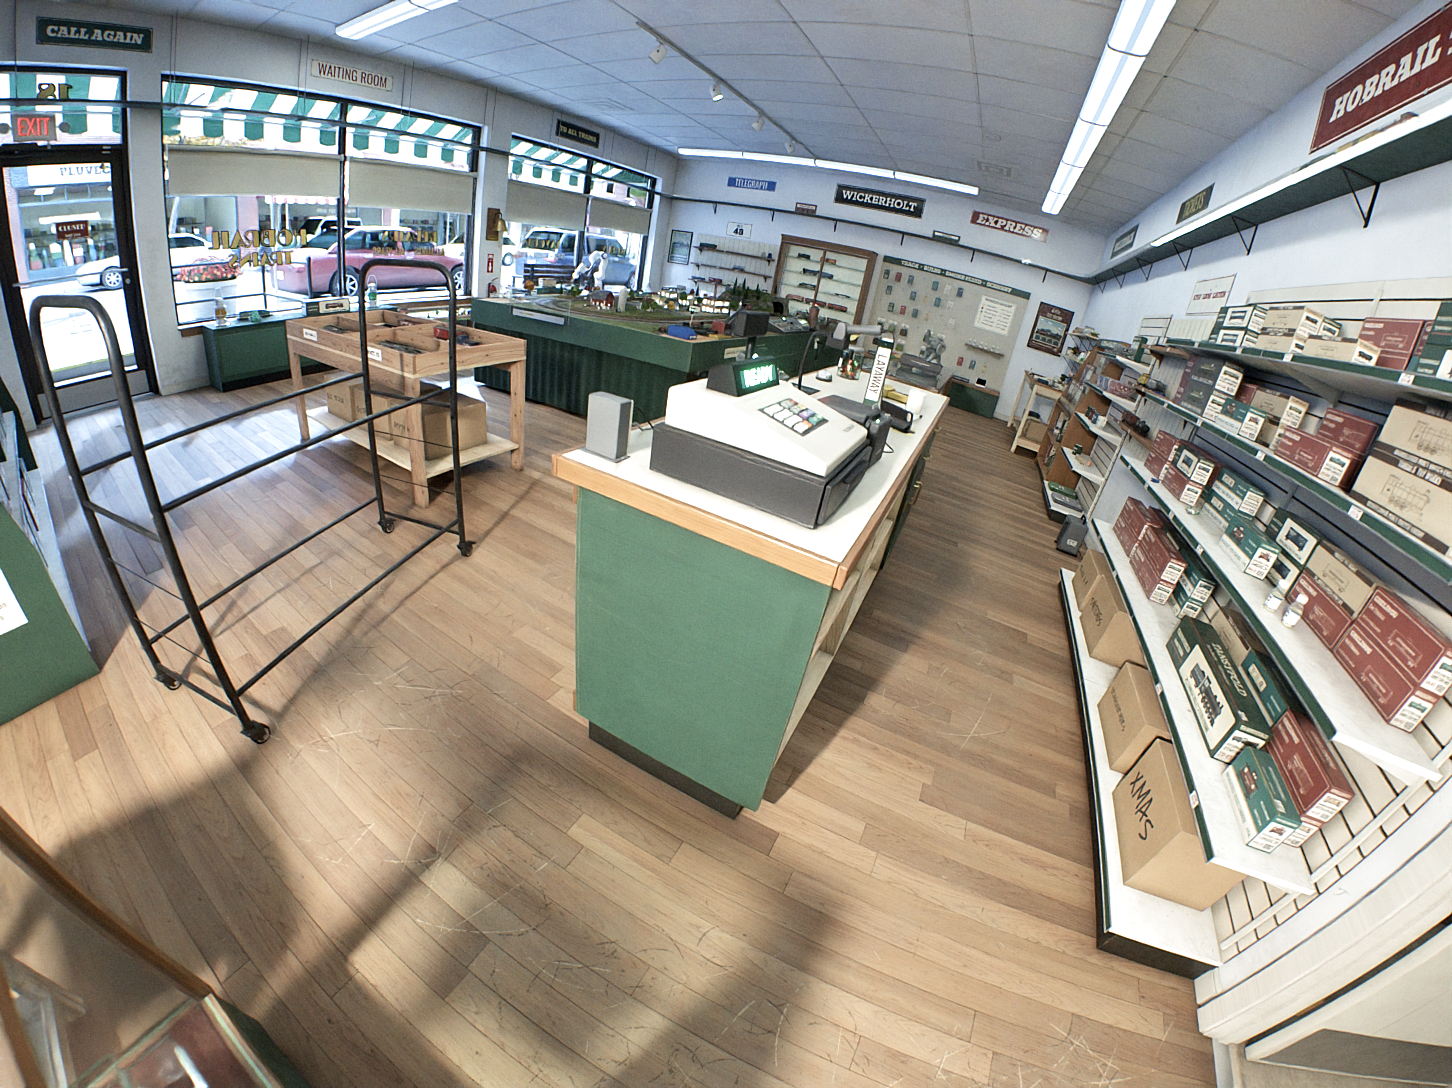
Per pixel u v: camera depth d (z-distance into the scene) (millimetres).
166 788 992
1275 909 884
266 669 1225
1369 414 1103
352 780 1231
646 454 1232
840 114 4644
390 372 2294
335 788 1193
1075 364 6605
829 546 988
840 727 1808
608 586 1250
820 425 1145
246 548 1949
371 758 1308
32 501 1499
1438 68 717
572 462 1119
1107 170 3908
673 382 3713
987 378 7844
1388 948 584
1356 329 1201
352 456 2930
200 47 2363
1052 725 1960
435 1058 739
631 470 1134
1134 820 1307
